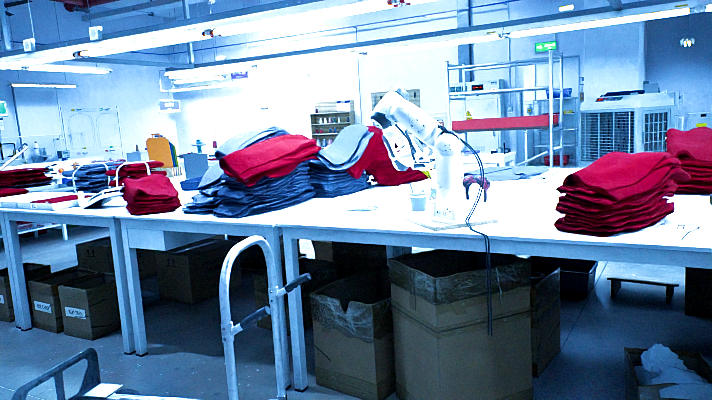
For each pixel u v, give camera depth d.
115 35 3.741
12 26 10.234
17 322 4.217
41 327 4.158
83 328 3.900
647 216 2.237
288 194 3.316
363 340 2.763
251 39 11.933
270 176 3.151
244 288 4.840
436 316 2.383
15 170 5.056
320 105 11.308
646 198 2.234
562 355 3.197
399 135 2.808
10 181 4.930
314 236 2.746
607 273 4.649
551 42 8.948
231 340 1.869
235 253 1.916
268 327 3.841
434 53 9.961
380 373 2.782
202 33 3.342
